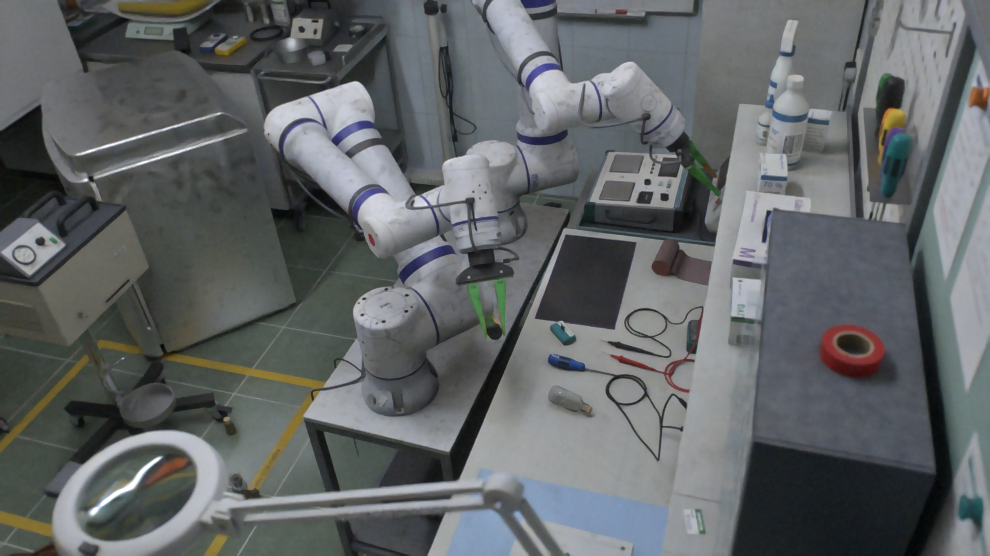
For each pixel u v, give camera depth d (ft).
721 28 8.236
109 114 10.054
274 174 12.974
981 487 2.341
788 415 2.753
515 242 8.674
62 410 10.615
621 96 5.968
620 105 6.033
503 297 5.747
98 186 9.553
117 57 12.341
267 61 11.940
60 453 10.043
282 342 11.384
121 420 9.727
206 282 10.929
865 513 2.728
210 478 3.006
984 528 2.269
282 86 12.718
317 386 10.671
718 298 4.841
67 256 7.924
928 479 2.555
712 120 8.858
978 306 2.608
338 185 6.254
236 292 11.248
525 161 8.334
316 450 7.170
